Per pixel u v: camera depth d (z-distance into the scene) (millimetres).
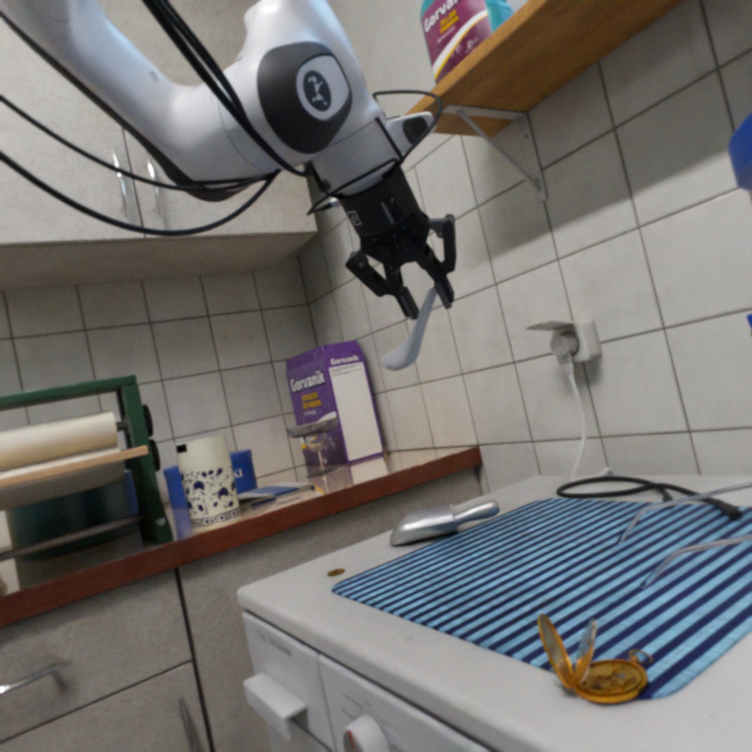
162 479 1453
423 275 1274
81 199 1151
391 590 595
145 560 854
